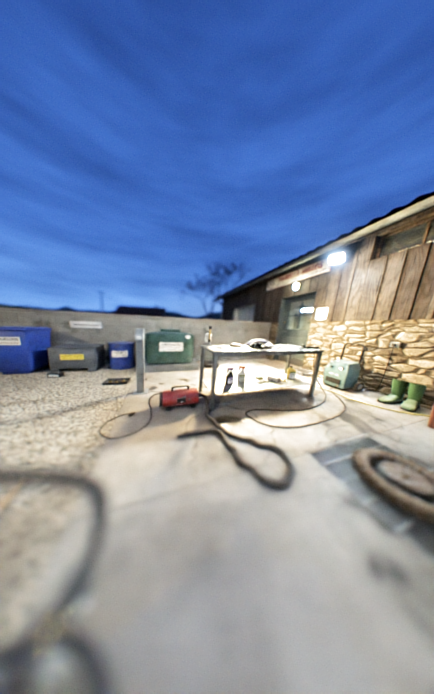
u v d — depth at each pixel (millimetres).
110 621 423
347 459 1007
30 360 2301
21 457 914
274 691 349
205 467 897
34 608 437
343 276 2544
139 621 424
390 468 873
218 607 450
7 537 577
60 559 529
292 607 455
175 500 722
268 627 423
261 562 541
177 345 2771
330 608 456
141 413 1414
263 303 4491
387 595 483
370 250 2221
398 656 392
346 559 556
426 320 1754
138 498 724
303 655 389
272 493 770
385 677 368
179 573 509
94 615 430
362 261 2308
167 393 1486
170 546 571
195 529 621
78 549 554
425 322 1760
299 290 3341
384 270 2080
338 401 1824
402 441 1184
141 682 352
